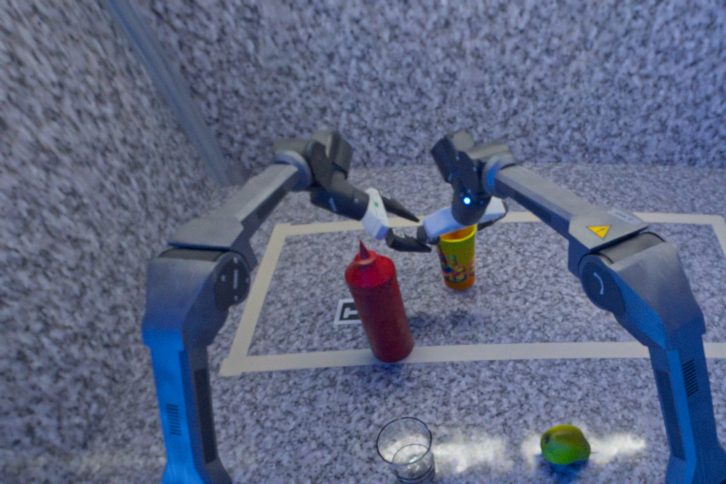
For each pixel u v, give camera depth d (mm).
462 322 885
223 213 494
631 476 738
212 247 464
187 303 438
